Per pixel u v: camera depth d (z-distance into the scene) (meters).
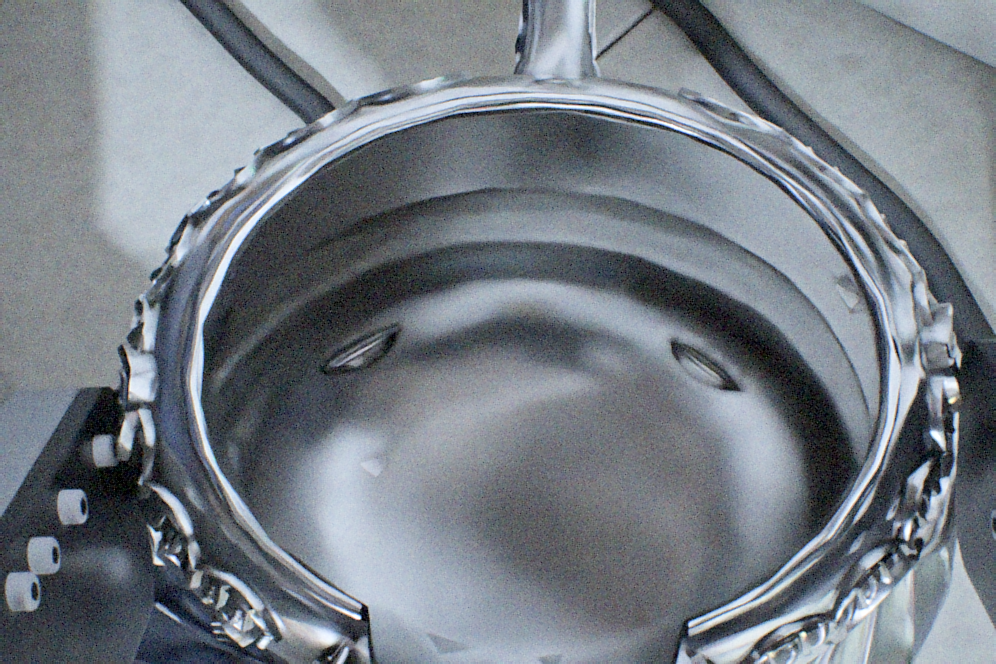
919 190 0.327
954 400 0.122
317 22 0.366
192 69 0.364
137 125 0.359
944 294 0.306
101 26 0.374
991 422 0.121
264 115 0.356
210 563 0.118
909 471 0.119
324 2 0.368
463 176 0.155
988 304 0.314
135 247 0.345
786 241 0.149
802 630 0.116
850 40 0.345
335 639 0.115
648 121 0.125
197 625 0.155
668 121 0.124
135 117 0.360
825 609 0.117
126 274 0.342
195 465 0.118
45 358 0.335
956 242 0.321
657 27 0.353
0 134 0.363
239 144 0.353
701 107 0.128
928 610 0.167
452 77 0.129
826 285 0.149
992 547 0.123
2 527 0.104
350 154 0.125
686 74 0.347
